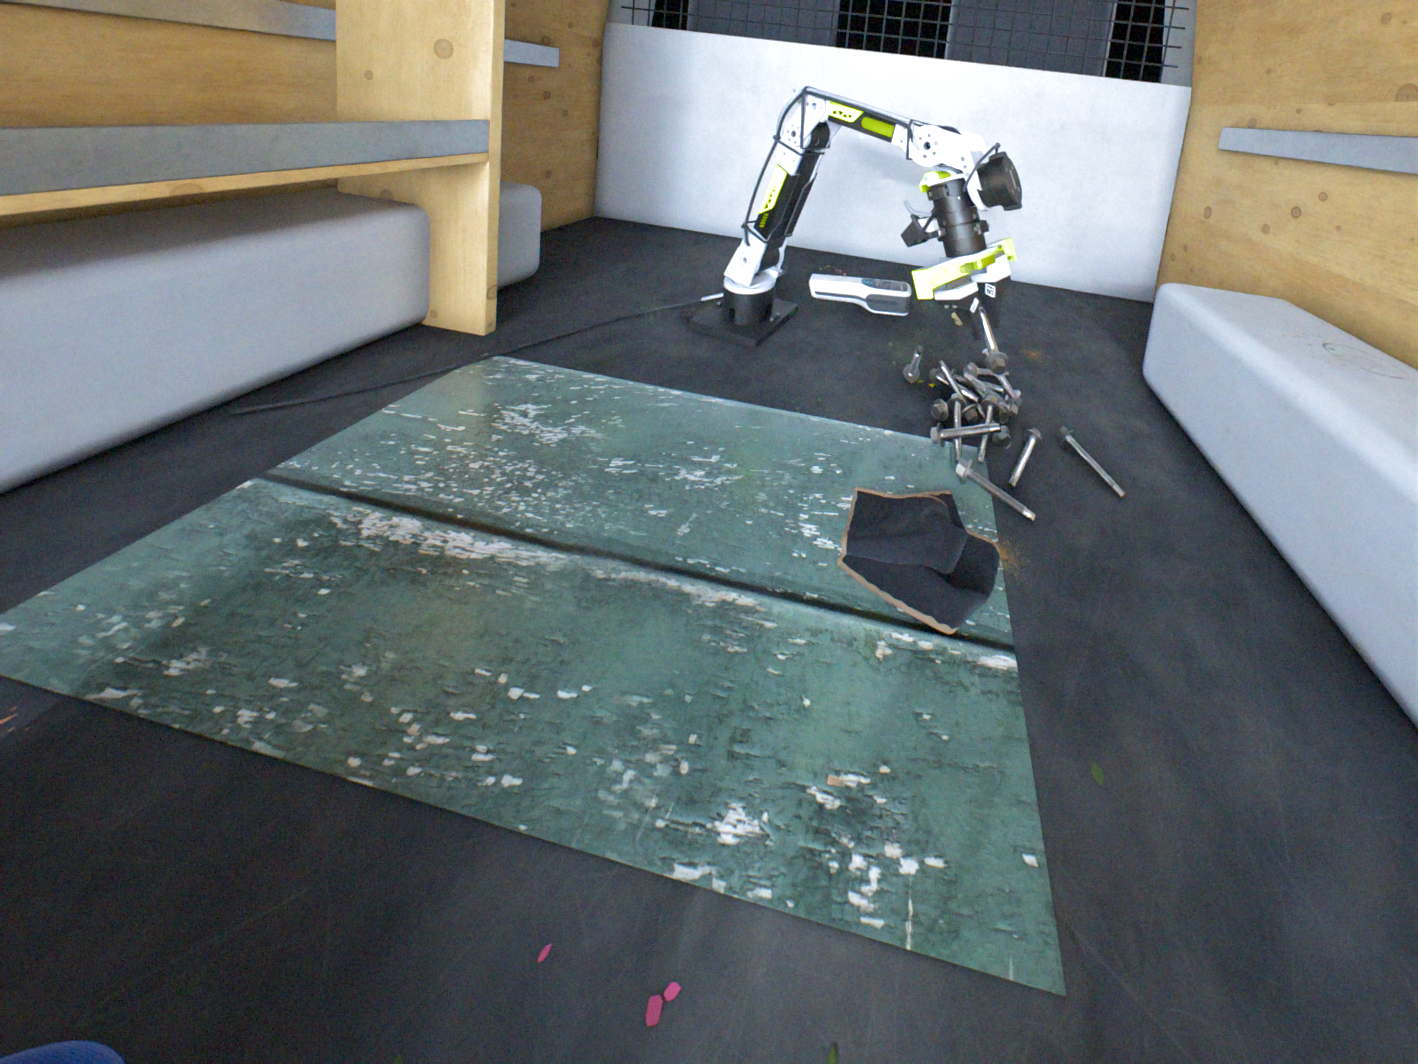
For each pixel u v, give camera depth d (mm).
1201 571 418
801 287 932
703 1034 188
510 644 304
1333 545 381
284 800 232
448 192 624
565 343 645
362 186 638
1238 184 847
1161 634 361
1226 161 889
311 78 640
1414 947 230
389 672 284
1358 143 608
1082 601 379
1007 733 291
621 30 1172
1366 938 231
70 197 315
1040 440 540
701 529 399
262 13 578
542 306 736
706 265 985
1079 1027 199
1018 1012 201
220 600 309
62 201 312
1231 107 896
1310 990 214
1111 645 349
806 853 235
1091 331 892
